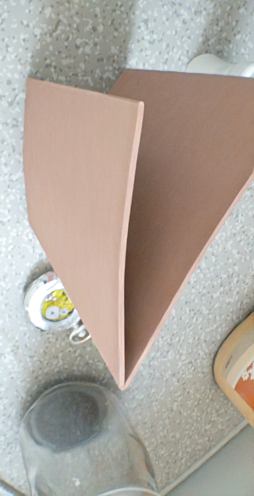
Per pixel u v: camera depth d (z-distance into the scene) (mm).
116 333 170
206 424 464
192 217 180
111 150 165
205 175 185
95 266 186
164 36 330
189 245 174
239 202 394
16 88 310
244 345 410
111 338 177
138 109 143
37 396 391
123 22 318
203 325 423
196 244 171
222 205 168
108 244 170
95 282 189
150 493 298
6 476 407
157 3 321
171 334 414
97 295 188
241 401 394
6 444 396
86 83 324
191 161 198
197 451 472
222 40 345
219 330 430
